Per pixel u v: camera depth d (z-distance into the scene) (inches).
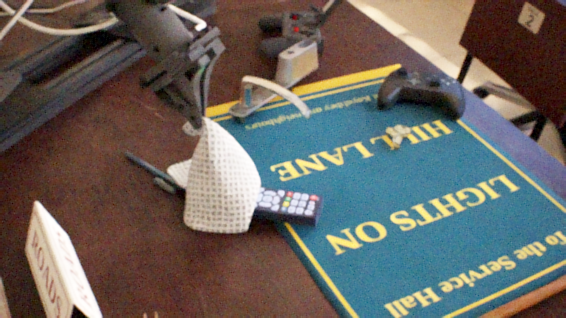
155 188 38.84
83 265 33.75
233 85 48.17
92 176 39.55
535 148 43.08
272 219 36.18
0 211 36.77
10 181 38.94
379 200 38.45
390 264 34.41
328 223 36.81
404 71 46.85
